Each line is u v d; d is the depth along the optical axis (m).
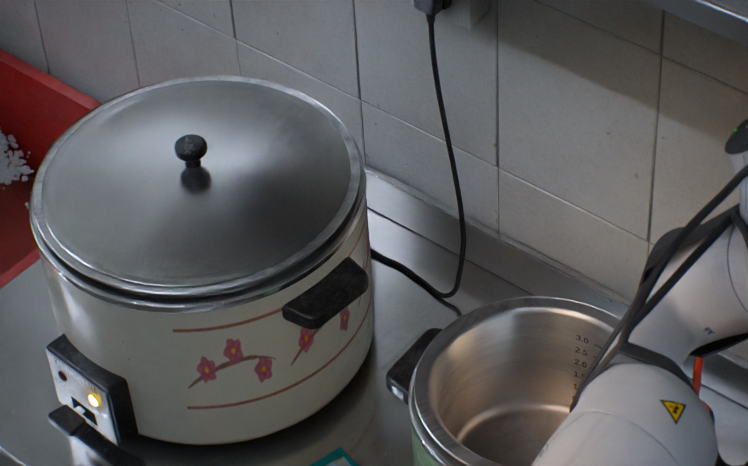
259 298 1.787
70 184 1.889
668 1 1.342
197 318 1.788
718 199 1.428
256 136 1.920
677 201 1.860
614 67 1.809
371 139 2.155
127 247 1.813
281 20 2.137
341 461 1.910
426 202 2.126
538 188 2.000
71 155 1.925
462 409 1.837
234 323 1.800
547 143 1.945
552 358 1.834
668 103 1.787
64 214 1.857
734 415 1.941
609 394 1.290
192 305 1.774
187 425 1.899
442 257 2.142
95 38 2.443
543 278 2.058
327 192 1.862
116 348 1.845
